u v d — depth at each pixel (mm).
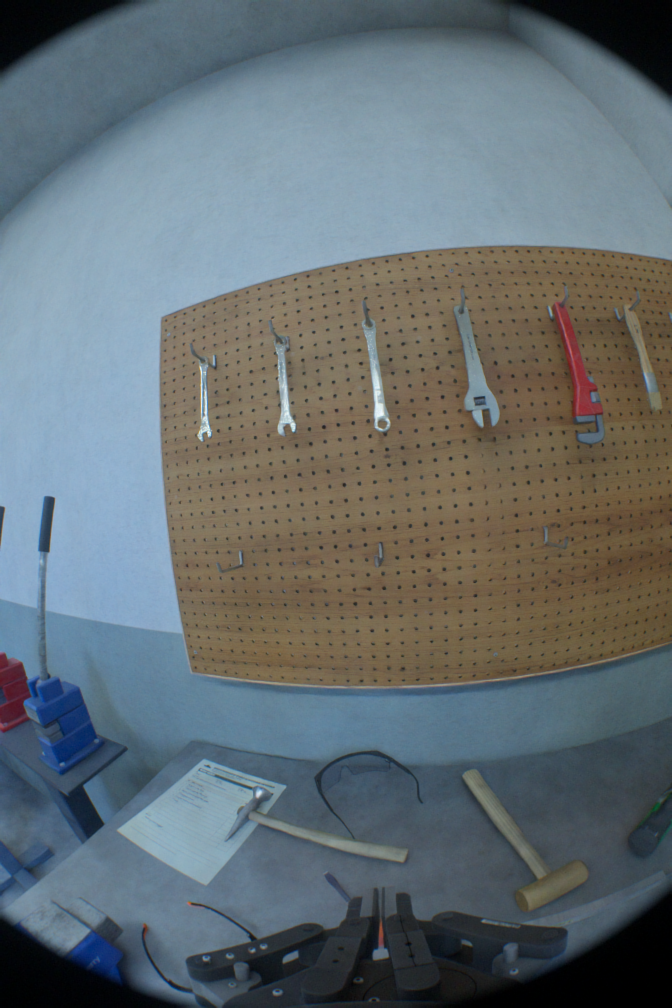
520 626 513
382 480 570
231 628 645
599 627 472
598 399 422
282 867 342
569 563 491
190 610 669
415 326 549
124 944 139
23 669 646
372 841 388
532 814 358
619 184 418
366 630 580
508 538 519
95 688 802
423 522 554
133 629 744
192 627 669
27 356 867
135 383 726
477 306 520
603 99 327
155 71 613
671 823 169
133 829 386
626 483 460
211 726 697
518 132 475
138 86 664
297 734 643
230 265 662
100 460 758
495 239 523
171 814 445
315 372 594
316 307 591
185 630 674
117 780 819
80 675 818
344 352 585
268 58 641
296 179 621
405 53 518
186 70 656
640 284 424
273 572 620
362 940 54
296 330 602
